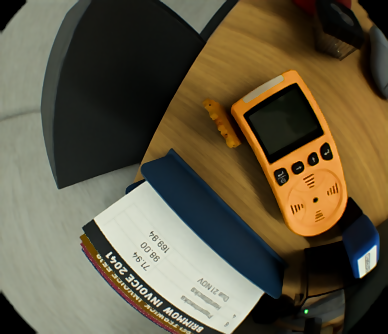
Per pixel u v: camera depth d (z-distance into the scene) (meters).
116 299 0.153
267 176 0.104
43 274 0.094
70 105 0.138
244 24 0.103
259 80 0.117
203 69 0.141
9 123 0.189
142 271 0.105
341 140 0.088
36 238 0.132
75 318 0.070
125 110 0.232
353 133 0.078
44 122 0.199
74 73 0.113
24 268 0.066
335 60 0.067
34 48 0.144
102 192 0.317
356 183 0.082
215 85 0.140
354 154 0.081
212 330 0.078
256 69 0.115
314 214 0.088
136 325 0.124
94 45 0.106
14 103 0.194
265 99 0.091
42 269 0.100
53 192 0.225
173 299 0.096
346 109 0.077
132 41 0.141
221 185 0.164
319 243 0.113
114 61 0.147
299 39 0.081
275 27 0.088
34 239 0.127
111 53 0.133
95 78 0.143
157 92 0.262
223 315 0.092
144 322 0.137
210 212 0.147
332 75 0.076
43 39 0.151
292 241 0.132
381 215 0.053
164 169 0.155
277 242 0.143
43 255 0.122
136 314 0.146
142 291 0.093
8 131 0.178
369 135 0.064
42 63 0.219
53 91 0.112
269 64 0.107
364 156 0.072
